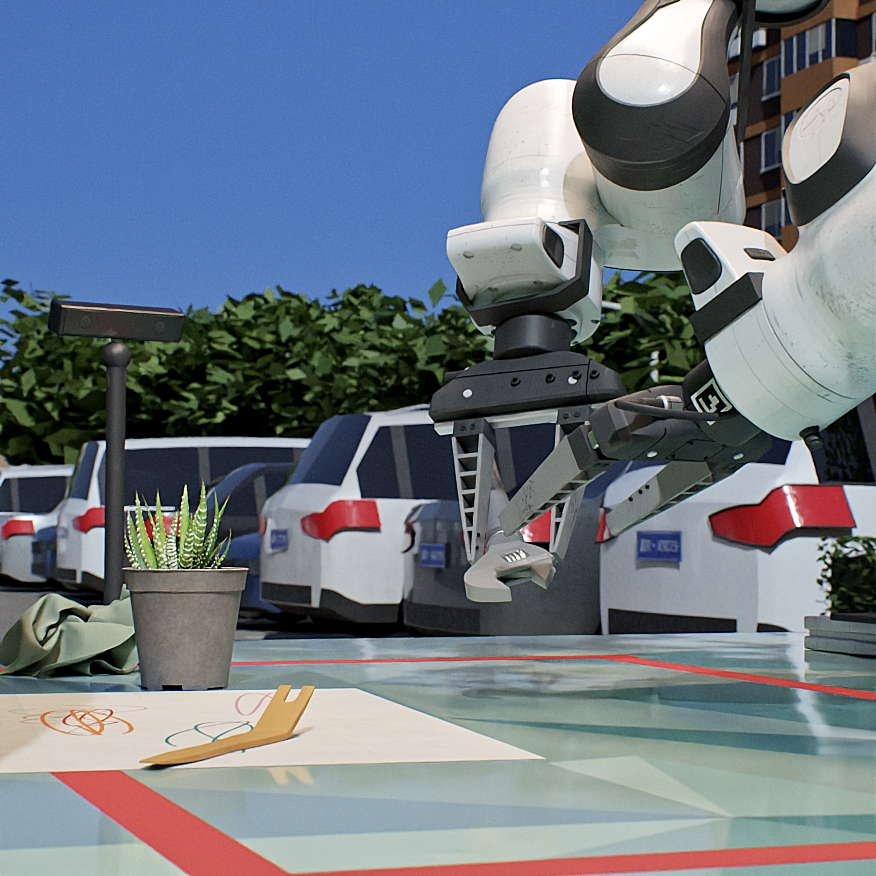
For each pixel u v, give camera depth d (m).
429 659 1.646
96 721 1.107
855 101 1.042
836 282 1.005
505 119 1.380
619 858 0.653
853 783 0.854
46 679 1.418
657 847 0.679
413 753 0.954
